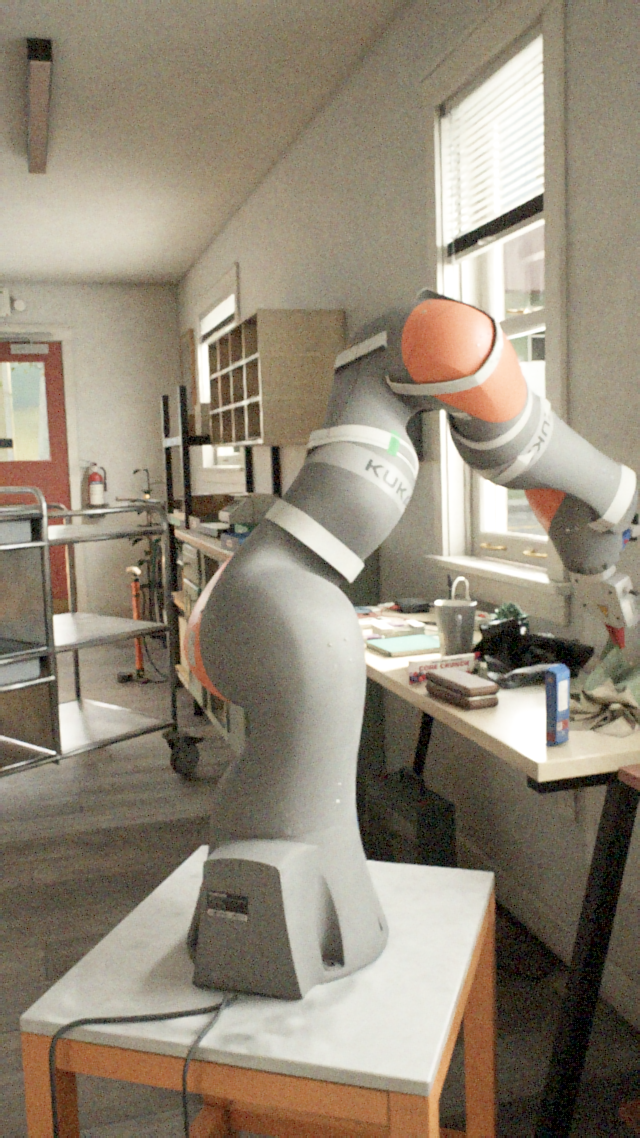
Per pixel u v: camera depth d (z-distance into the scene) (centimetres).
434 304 120.1
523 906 241.0
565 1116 146.1
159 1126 172.5
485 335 118.0
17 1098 181.5
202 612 112.6
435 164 262.3
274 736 105.4
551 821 226.9
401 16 282.4
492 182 260.6
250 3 275.5
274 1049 95.1
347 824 112.0
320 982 106.2
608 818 145.4
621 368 189.3
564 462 137.2
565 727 140.8
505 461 133.8
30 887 272.3
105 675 542.3
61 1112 102.7
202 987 106.7
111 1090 182.9
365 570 327.9
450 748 281.1
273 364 341.8
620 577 154.2
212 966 105.7
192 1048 95.4
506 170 231.4
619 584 153.1
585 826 212.6
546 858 230.3
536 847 234.7
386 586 324.1
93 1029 99.6
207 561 395.8
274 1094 94.4
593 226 195.5
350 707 107.3
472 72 239.2
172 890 131.1
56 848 299.3
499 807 252.7
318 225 371.6
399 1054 93.6
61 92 336.5
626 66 181.9
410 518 299.8
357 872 112.6
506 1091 178.8
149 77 326.0
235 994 105.1
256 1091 95.0
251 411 366.2
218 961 105.4
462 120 253.0
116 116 361.6
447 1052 99.6
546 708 140.3
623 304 187.4
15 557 327.8
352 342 128.0
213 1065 96.1
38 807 335.9
